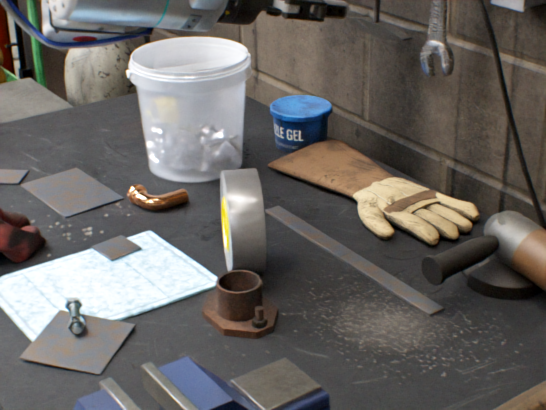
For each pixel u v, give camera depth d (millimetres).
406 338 1174
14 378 1116
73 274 1315
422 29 1580
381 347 1158
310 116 1635
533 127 1435
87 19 1114
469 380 1097
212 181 1584
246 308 1189
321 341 1172
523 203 1493
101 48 2150
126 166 1644
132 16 1125
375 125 1749
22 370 1130
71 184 1576
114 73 2158
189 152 1594
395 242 1389
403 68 1640
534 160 1451
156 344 1172
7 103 2183
